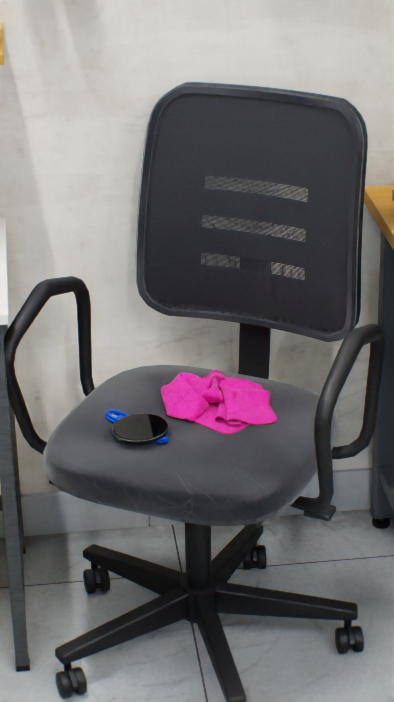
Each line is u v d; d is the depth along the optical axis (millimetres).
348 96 3056
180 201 2989
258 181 3110
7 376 2755
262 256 2952
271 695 2887
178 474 2658
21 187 3058
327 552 3312
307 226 2886
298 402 2883
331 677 2932
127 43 2959
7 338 2752
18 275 3137
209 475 2652
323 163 2867
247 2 2952
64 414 3285
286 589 3192
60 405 3275
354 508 3458
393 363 3216
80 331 3015
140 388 2941
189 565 2952
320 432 2540
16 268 3130
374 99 3065
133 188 3086
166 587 3035
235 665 2811
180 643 3035
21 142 3018
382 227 2973
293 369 3303
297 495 2681
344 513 3450
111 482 2659
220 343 3256
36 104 2989
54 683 2931
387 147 3111
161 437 2731
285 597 2980
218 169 2937
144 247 3012
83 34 2941
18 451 3310
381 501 3359
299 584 3207
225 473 2656
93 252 3135
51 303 3172
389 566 3260
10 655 3010
